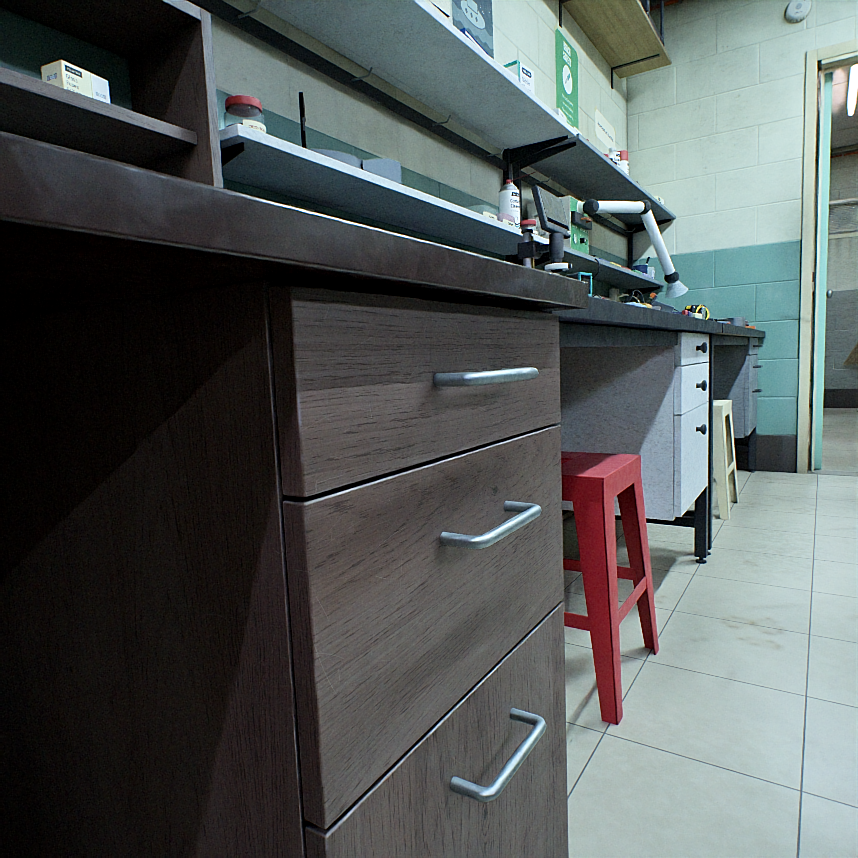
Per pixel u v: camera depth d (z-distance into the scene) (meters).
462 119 1.856
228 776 0.405
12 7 0.848
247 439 0.357
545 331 0.627
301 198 1.326
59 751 0.534
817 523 2.314
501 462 0.548
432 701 0.459
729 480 2.683
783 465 3.264
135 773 0.469
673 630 1.482
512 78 1.620
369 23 1.309
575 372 1.648
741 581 1.774
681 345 1.498
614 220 3.332
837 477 3.090
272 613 0.363
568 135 2.029
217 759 0.409
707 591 1.711
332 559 0.361
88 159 0.211
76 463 0.464
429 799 0.458
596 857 0.825
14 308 0.431
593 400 1.630
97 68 0.968
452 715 0.484
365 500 0.385
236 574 0.377
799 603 1.607
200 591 0.398
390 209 1.454
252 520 0.363
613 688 1.117
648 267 3.518
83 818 0.524
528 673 0.611
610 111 3.225
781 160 3.115
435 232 1.739
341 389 0.364
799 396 3.176
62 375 0.461
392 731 0.416
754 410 3.132
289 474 0.344
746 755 1.018
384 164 1.270
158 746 0.447
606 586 1.117
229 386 0.361
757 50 3.117
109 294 0.376
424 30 1.346
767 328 3.232
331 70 1.381
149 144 0.924
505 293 0.488
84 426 0.452
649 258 3.381
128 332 0.409
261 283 0.337
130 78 1.002
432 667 0.457
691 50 3.276
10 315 0.478
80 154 0.209
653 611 1.366
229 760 0.402
